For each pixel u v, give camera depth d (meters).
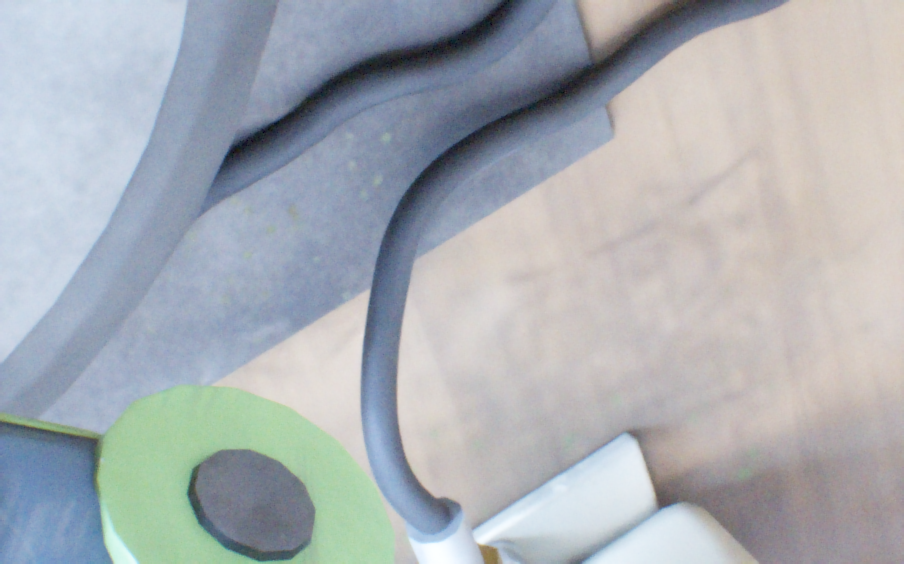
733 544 0.663
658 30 0.584
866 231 0.676
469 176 0.558
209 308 0.563
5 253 0.404
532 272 0.618
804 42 0.625
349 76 0.549
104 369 0.556
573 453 0.661
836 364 0.700
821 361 0.696
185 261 0.552
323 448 0.107
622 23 0.590
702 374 0.672
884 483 0.742
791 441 0.708
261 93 0.539
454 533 0.560
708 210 0.639
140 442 0.102
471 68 0.553
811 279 0.674
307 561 0.102
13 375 0.418
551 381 0.642
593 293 0.633
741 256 0.655
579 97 0.576
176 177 0.415
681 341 0.660
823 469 0.722
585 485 0.662
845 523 0.742
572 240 0.619
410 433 0.625
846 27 0.630
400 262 0.546
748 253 0.656
